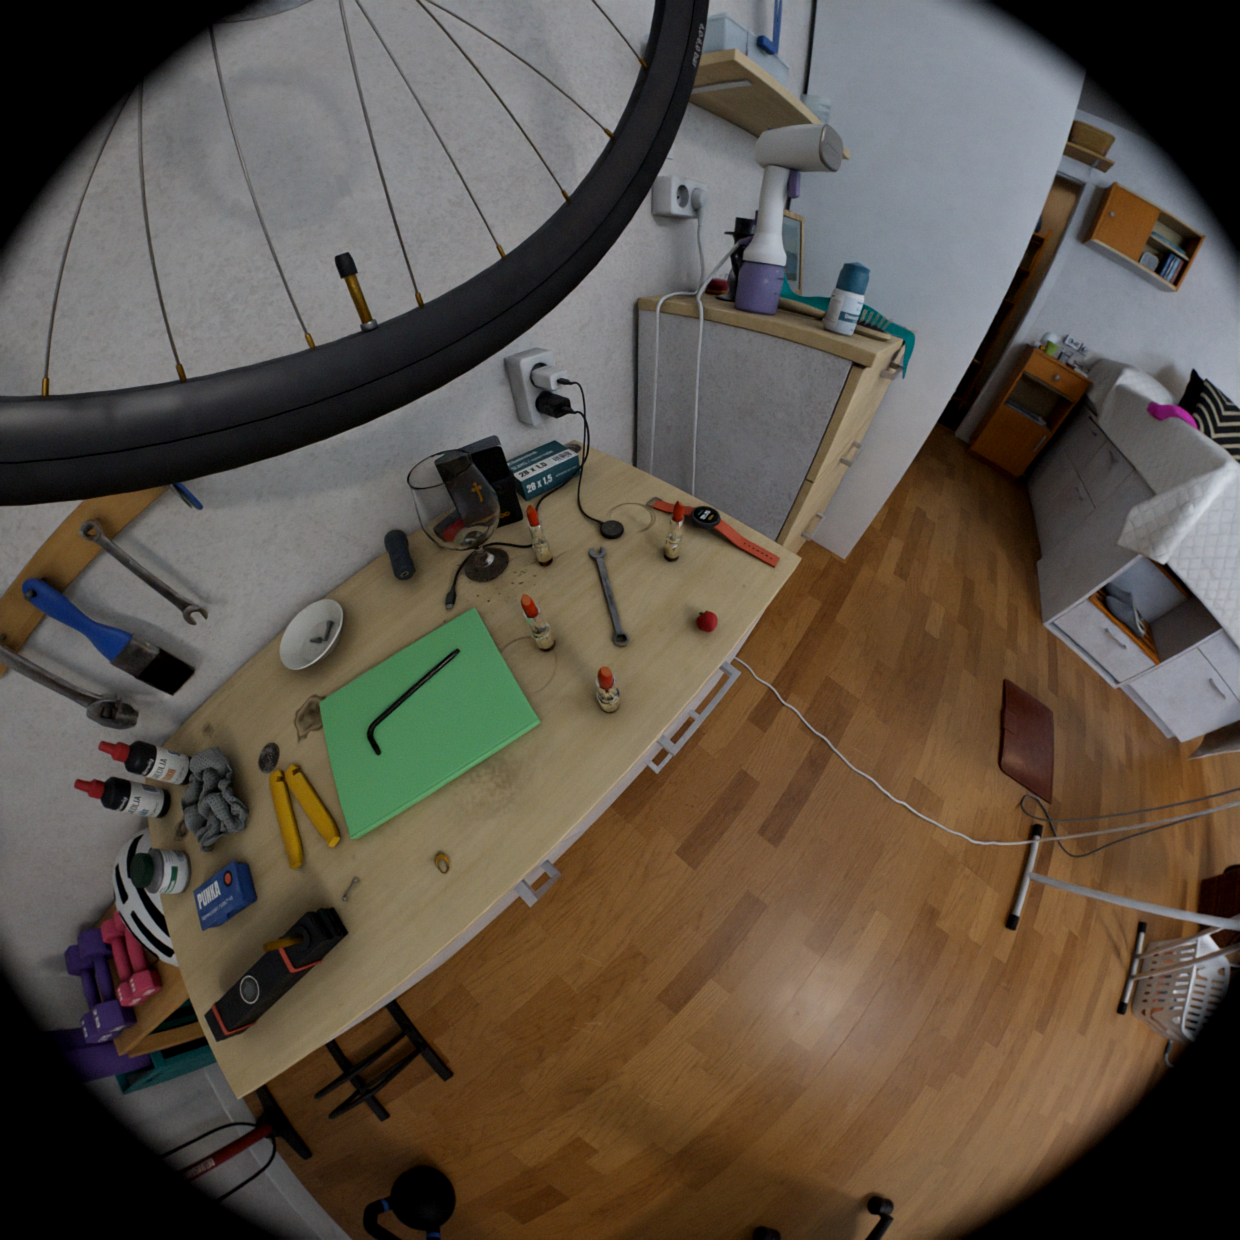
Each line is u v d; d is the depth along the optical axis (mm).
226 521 271
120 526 164
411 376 175
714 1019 470
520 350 438
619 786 458
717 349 476
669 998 505
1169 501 374
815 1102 314
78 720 164
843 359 357
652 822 734
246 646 358
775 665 954
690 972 536
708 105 257
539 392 467
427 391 193
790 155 214
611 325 517
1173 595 518
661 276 506
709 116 287
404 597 405
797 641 996
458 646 351
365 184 168
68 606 125
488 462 386
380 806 255
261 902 194
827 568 1164
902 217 400
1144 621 655
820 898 601
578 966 551
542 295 197
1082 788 591
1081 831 519
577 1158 270
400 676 331
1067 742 691
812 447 480
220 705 313
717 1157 258
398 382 171
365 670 346
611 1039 454
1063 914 404
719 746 832
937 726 804
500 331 196
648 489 511
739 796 757
